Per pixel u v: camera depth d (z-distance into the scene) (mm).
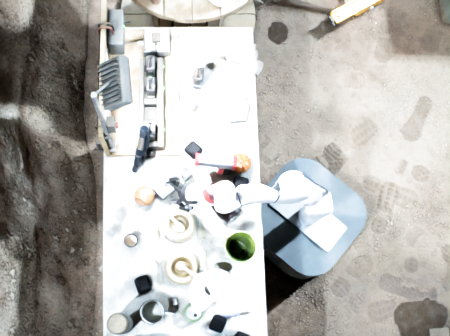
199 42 2737
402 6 3695
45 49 3231
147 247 2510
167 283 2482
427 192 3432
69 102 3283
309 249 3004
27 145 3021
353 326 3228
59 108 3230
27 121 3073
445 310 3284
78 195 3192
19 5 3055
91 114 3389
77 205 3177
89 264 3169
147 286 2437
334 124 3482
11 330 2700
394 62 3602
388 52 3614
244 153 2633
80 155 3266
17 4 3039
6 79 2964
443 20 3678
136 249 2504
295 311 3224
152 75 2597
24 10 3092
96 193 3291
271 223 3020
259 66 2738
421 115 3537
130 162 2587
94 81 3435
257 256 2535
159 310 2451
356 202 3077
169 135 2608
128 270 2482
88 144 3350
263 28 3589
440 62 3627
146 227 2528
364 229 3355
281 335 3189
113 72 1957
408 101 3552
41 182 3029
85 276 3138
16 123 2979
